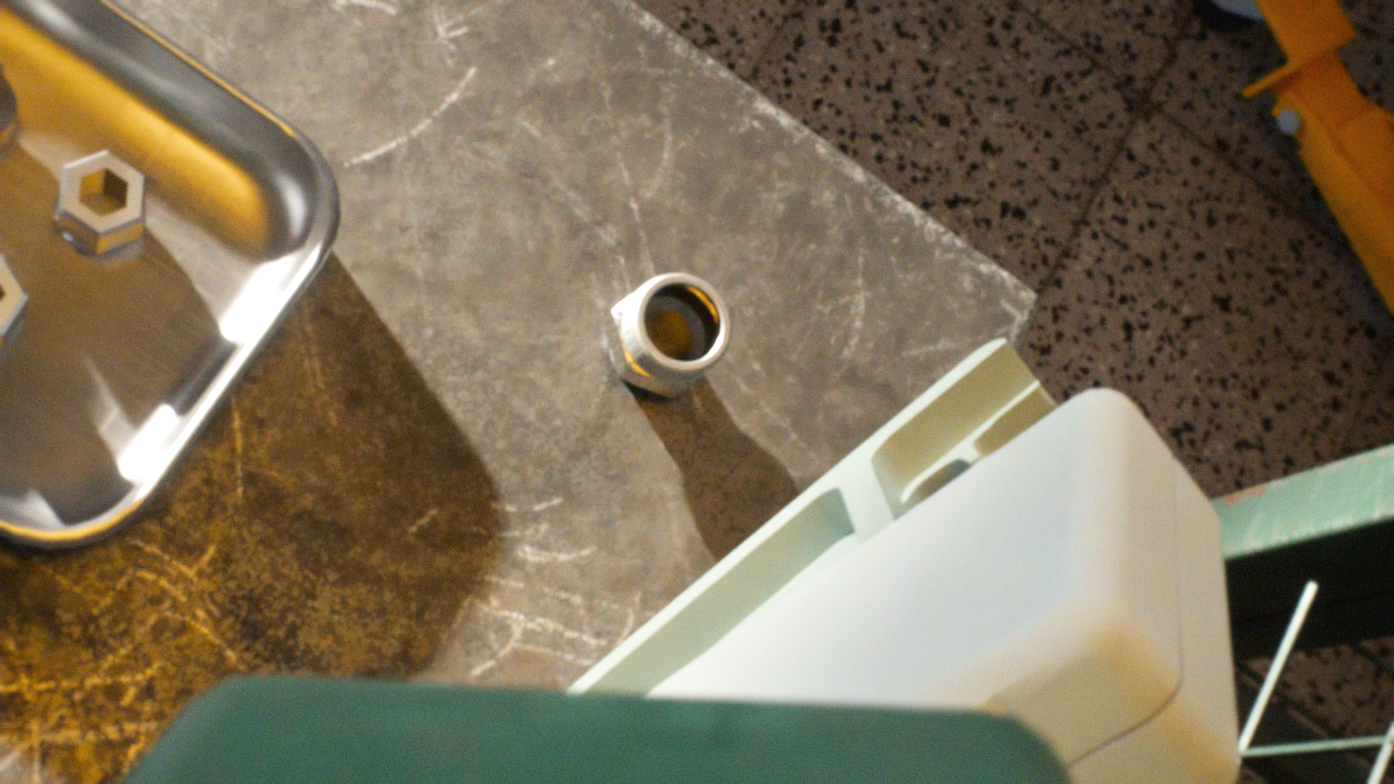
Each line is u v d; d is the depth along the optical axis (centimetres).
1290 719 85.0
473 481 47.2
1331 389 162.5
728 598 19.1
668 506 48.6
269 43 48.2
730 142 51.7
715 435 49.5
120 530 44.2
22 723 42.6
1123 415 15.1
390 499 46.4
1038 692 12.3
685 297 48.0
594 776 5.9
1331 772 85.1
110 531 42.1
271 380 46.2
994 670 12.4
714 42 151.6
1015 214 156.7
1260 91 163.3
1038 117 159.6
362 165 48.2
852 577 15.5
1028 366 153.6
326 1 49.0
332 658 45.1
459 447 47.3
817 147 52.5
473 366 47.9
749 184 51.5
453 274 48.3
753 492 49.4
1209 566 14.5
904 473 19.1
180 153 46.3
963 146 156.6
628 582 47.8
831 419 50.6
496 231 48.9
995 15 160.7
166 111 46.3
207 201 46.2
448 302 48.1
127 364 44.7
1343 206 158.7
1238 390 159.4
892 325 51.9
